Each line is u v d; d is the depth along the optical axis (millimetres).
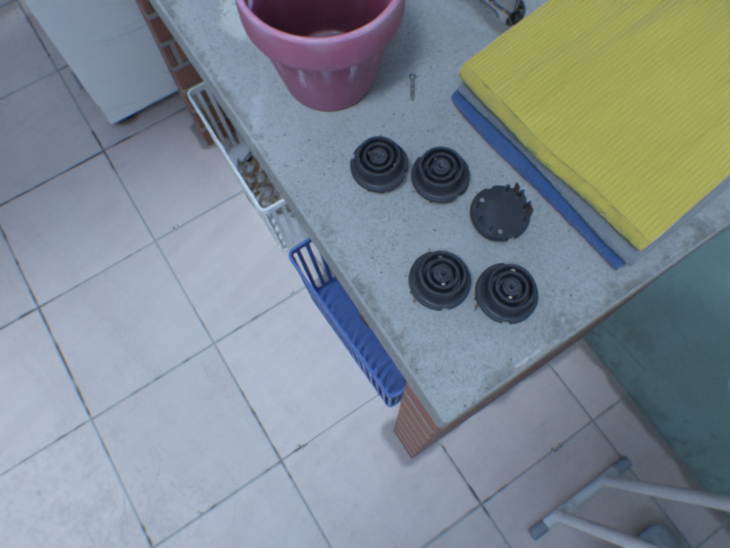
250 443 1301
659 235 481
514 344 510
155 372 1358
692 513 1243
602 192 488
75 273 1446
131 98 1507
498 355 507
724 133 505
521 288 493
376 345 1372
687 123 506
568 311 520
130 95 1498
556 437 1299
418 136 585
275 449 1296
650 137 501
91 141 1579
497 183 565
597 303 522
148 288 1431
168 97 1626
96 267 1451
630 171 493
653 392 1228
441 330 515
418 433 936
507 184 530
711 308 932
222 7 643
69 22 1247
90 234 1483
